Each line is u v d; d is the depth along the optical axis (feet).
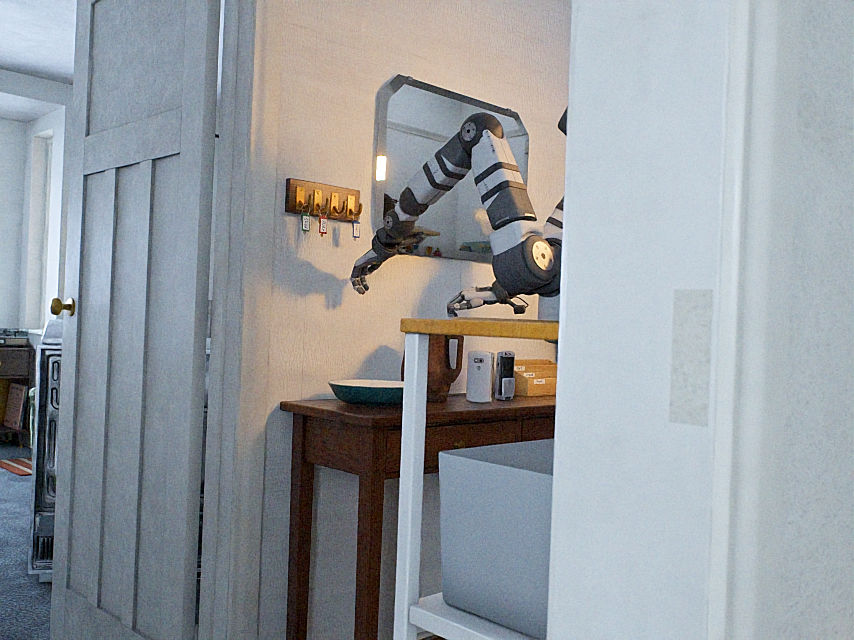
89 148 7.583
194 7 6.303
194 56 6.280
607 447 1.914
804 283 2.045
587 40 1.993
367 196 6.767
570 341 2.001
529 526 2.686
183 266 6.295
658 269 1.832
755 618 1.769
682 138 1.800
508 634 2.725
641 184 1.871
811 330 2.083
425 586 7.345
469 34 7.565
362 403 5.985
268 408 6.150
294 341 6.298
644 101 1.872
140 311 6.774
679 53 1.812
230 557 5.954
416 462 2.942
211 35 6.197
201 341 6.203
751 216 1.754
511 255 5.128
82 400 7.597
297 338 6.317
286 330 6.245
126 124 7.064
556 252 5.250
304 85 6.304
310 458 6.080
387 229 6.033
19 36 15.337
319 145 6.416
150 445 6.649
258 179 5.990
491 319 2.909
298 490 6.128
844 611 2.296
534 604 2.675
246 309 5.958
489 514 2.814
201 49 6.209
